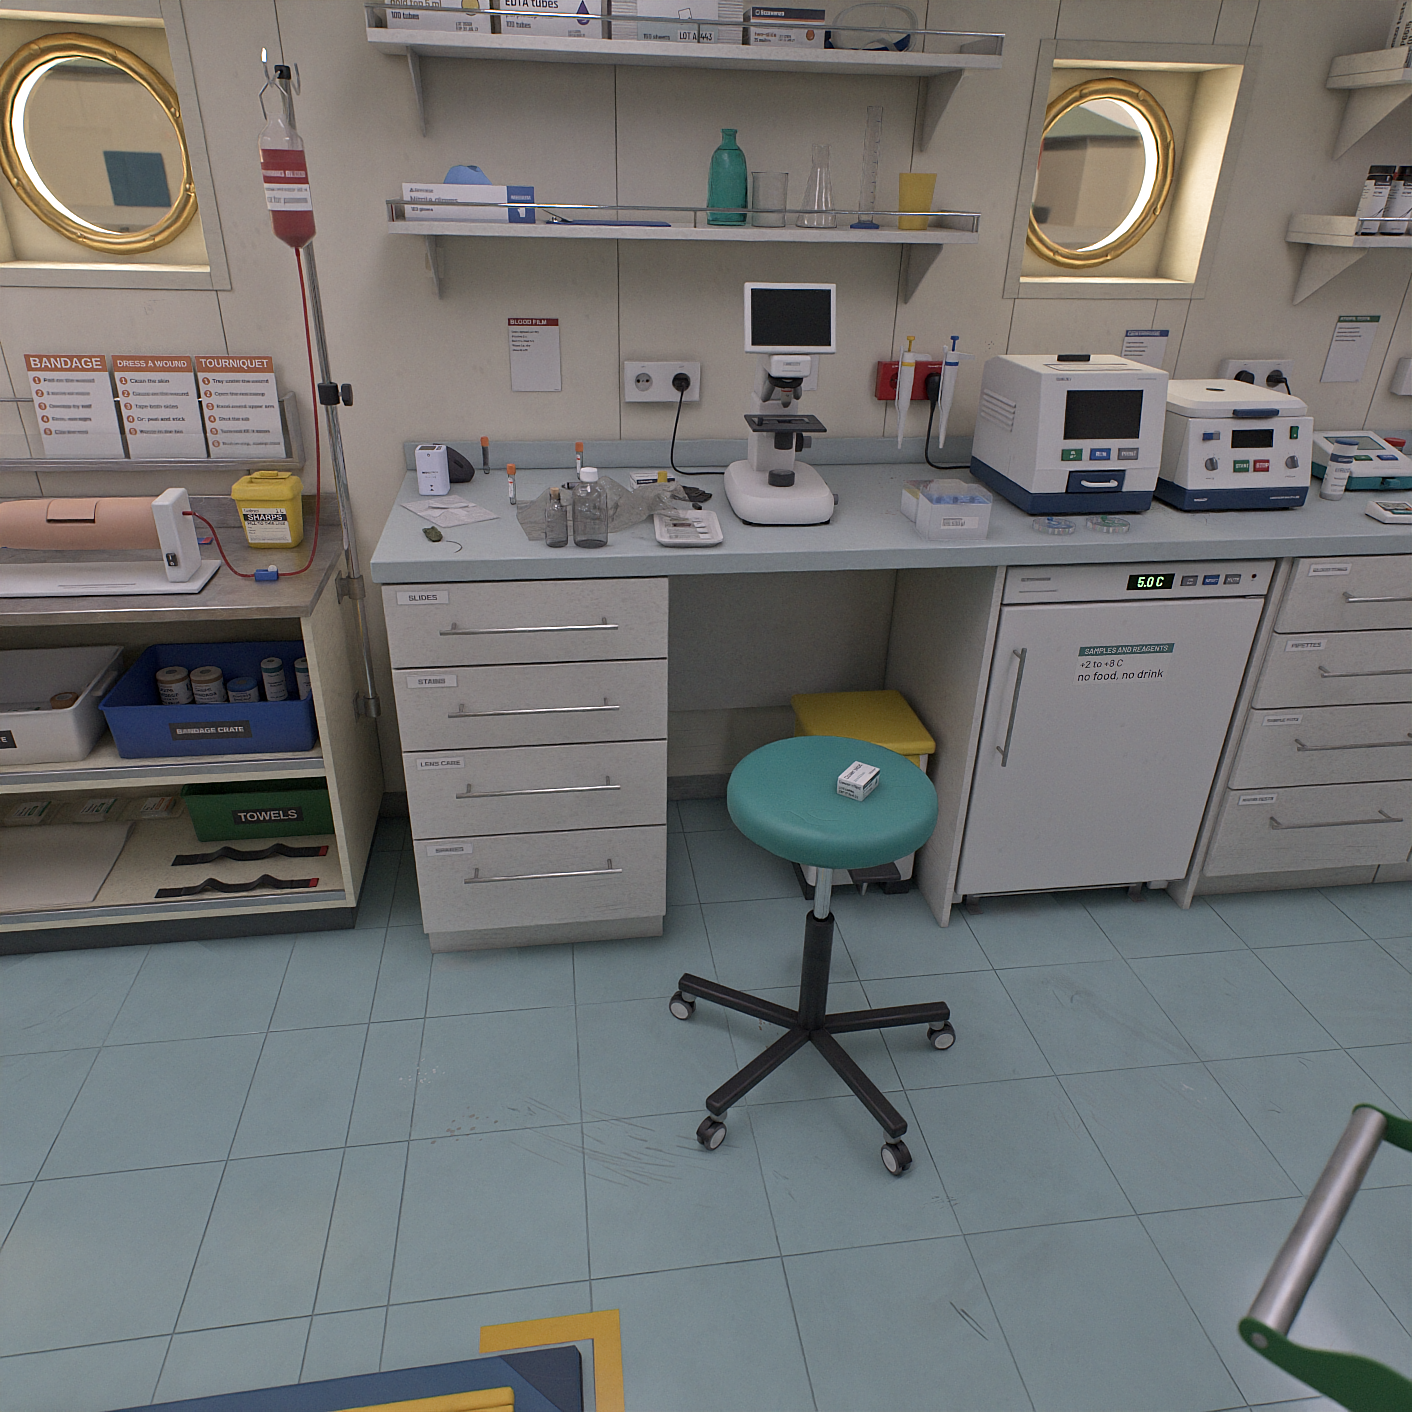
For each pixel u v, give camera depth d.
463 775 1.976
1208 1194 1.750
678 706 2.606
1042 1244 1.659
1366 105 2.194
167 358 2.118
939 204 2.219
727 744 2.746
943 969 2.226
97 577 1.963
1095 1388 1.466
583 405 2.299
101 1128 1.818
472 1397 1.363
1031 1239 1.666
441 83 1.994
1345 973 2.249
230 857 2.325
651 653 1.918
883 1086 1.936
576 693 1.933
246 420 2.179
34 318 2.075
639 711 1.969
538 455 2.319
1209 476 2.099
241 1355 1.480
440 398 2.250
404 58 1.968
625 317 2.229
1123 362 2.123
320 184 2.040
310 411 2.224
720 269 2.214
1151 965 2.254
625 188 2.119
